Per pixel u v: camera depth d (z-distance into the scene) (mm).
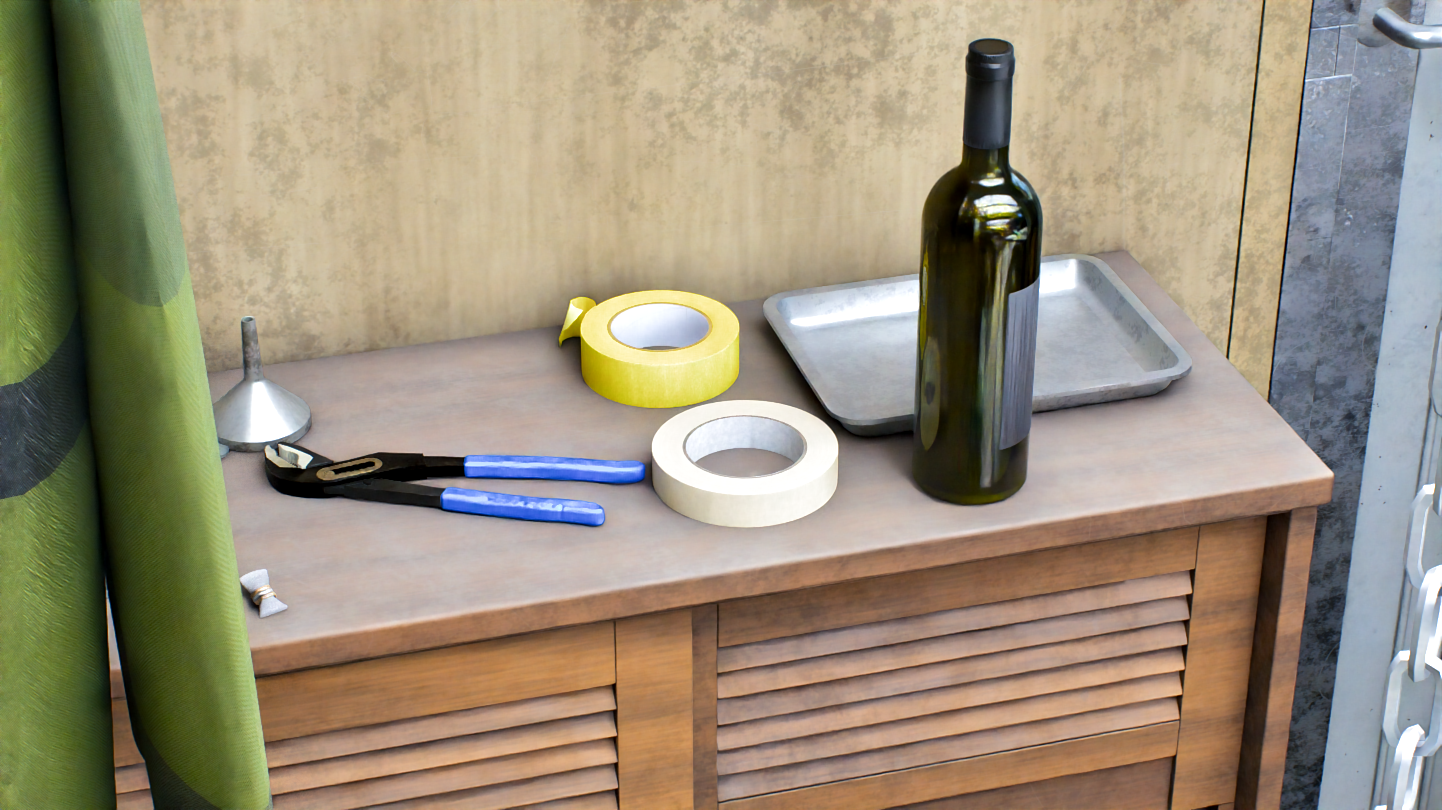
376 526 1753
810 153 1980
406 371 1927
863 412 1872
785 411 1830
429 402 1889
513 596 1684
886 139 1992
